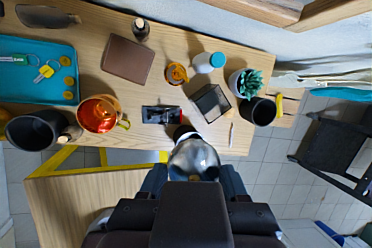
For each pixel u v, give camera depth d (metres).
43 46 0.371
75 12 0.369
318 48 0.434
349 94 0.752
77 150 1.372
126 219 0.091
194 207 0.072
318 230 2.194
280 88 1.124
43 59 0.379
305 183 2.157
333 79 0.535
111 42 0.386
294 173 2.054
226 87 0.504
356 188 1.344
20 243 1.501
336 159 1.858
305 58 0.545
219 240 0.059
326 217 2.485
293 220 2.281
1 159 1.242
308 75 0.536
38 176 0.545
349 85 0.945
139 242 0.078
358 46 0.383
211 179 0.159
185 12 0.358
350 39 0.353
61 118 0.402
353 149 1.870
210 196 0.078
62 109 0.420
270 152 1.861
